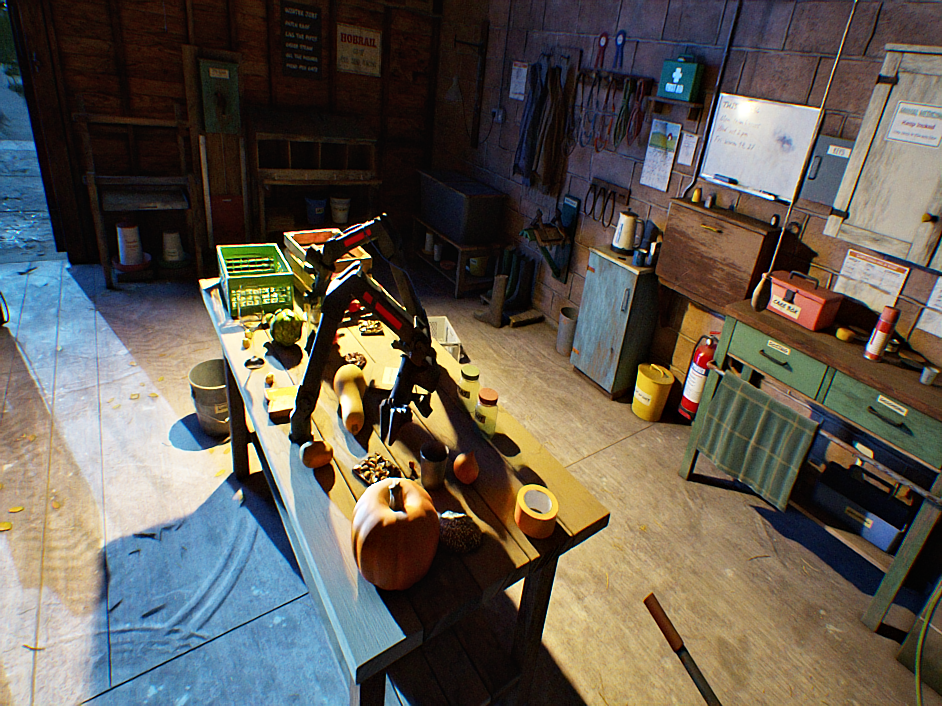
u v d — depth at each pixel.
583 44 3.825
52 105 3.726
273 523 2.269
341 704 1.694
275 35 4.522
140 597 1.894
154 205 3.878
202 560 2.062
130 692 1.629
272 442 1.404
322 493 1.276
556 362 3.969
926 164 2.119
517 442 1.573
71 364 3.010
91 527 2.111
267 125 4.399
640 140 3.523
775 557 2.567
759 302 0.712
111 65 3.916
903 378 2.173
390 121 5.459
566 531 1.294
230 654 1.773
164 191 4.231
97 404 2.751
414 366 1.373
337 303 1.268
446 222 4.770
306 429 1.415
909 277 2.410
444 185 4.640
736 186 2.947
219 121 4.292
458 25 5.086
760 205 2.923
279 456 1.363
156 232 4.486
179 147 4.234
